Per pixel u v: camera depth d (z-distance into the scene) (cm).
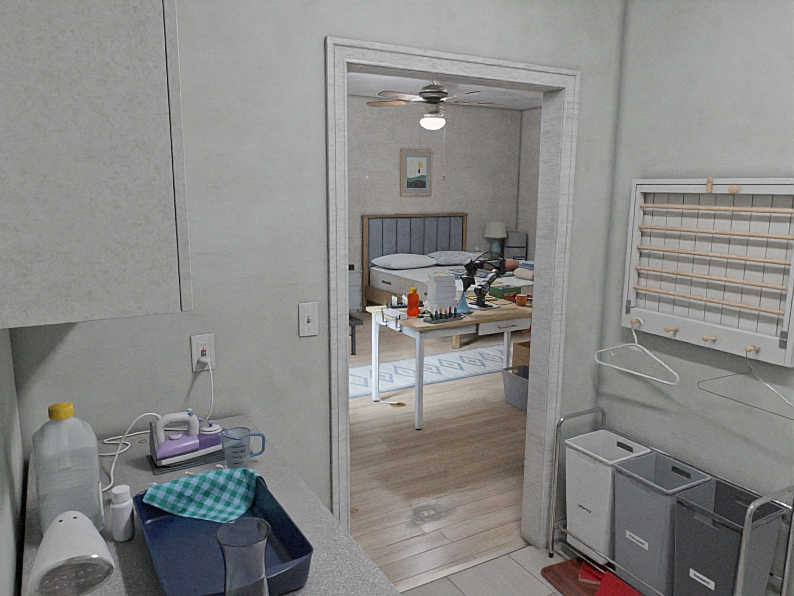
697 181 226.3
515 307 466.3
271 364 202.2
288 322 202.7
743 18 211.6
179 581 114.2
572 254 261.8
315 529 132.5
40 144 85.5
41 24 83.3
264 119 187.7
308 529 132.5
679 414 247.2
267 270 196.2
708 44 223.4
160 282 96.4
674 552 231.2
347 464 222.1
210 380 182.7
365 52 199.1
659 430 256.2
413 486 340.1
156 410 186.2
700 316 234.5
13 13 81.5
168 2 90.6
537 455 276.4
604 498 249.2
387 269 767.1
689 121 232.5
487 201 879.6
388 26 202.8
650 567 232.7
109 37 87.5
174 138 94.1
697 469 238.7
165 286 96.9
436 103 542.2
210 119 180.0
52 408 127.7
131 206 92.6
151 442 161.4
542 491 276.3
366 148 772.3
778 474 214.5
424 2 207.8
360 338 668.7
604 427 278.0
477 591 252.4
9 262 86.0
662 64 240.4
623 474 238.5
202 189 182.1
